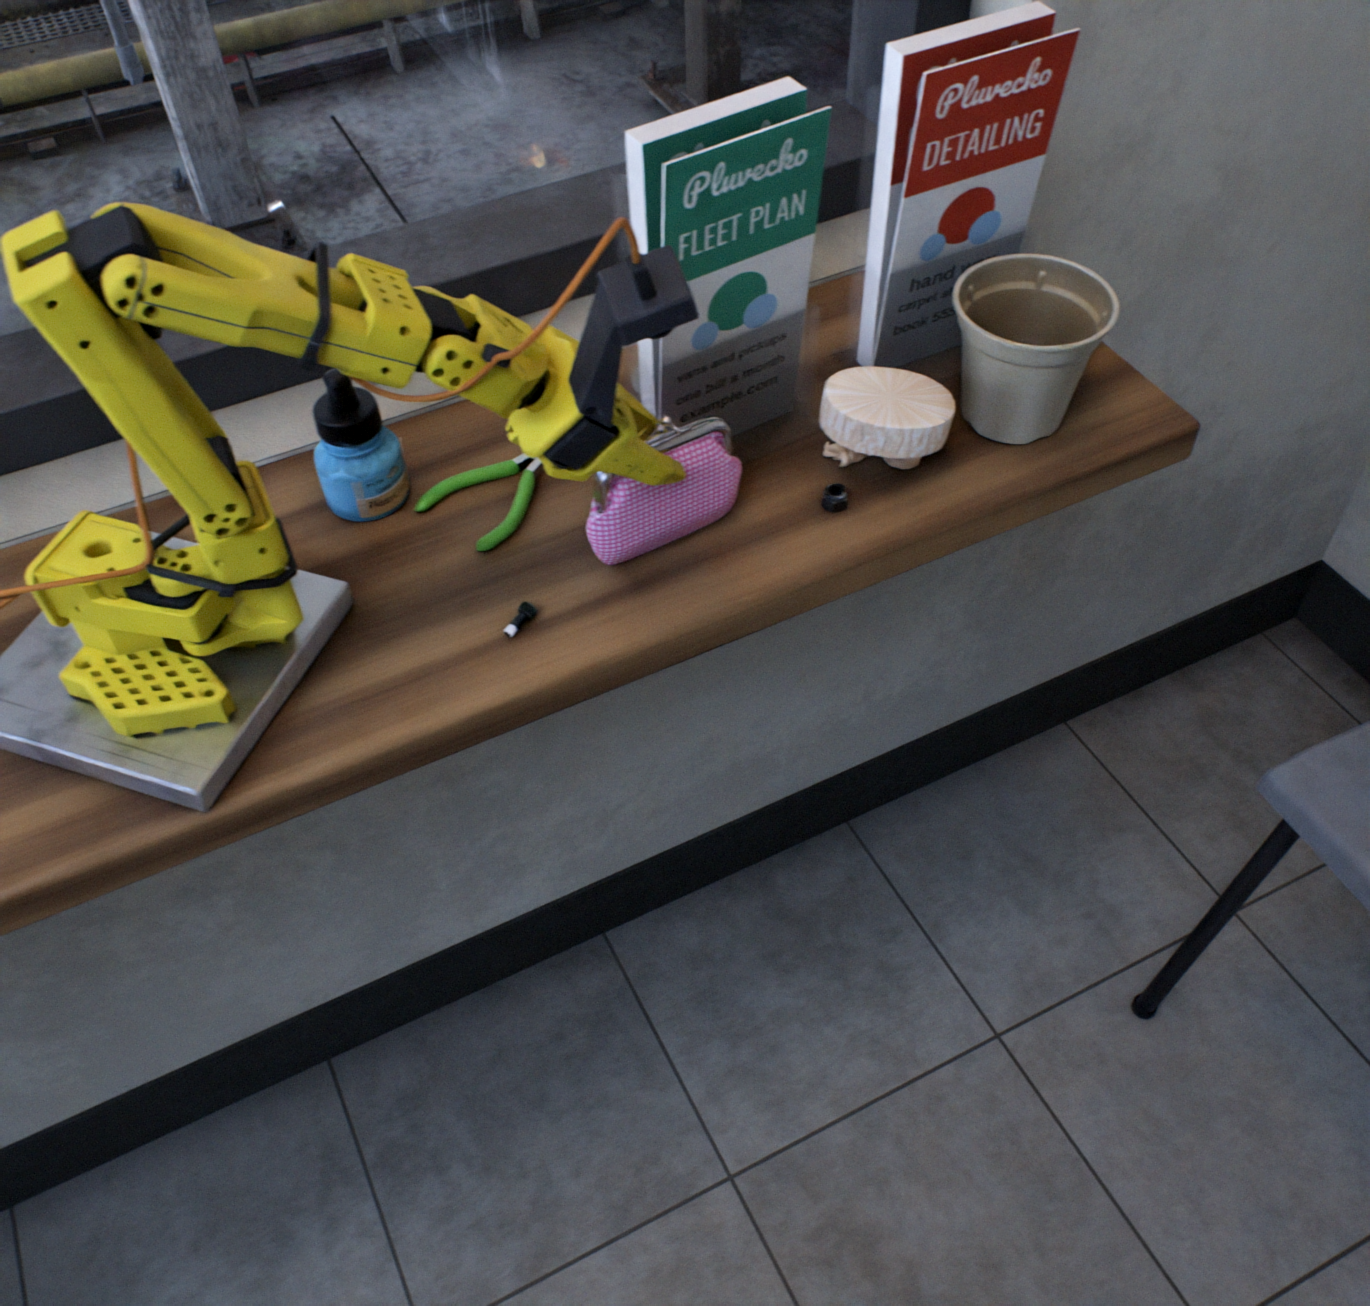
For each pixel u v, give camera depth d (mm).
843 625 1256
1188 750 1578
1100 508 1324
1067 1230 1228
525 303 918
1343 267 1231
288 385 877
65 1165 1265
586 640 724
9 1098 1162
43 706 680
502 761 1157
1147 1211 1238
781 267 739
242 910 1132
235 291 527
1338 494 1541
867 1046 1348
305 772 672
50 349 839
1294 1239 1220
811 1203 1250
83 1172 1288
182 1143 1304
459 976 1363
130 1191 1276
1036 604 1396
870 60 975
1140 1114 1296
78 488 820
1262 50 991
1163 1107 1300
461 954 1335
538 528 783
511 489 806
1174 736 1592
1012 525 808
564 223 919
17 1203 1271
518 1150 1290
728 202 681
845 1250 1222
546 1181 1270
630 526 733
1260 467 1415
